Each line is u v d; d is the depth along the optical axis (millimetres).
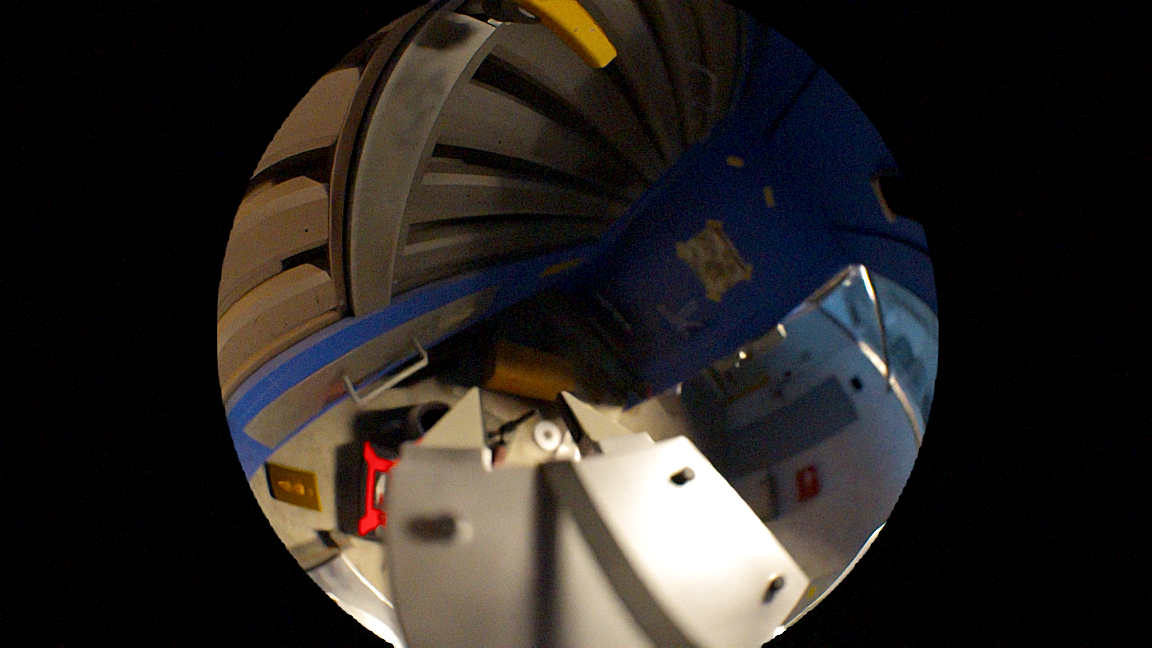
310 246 80
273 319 71
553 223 383
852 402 1474
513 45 66
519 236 321
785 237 475
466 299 313
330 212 78
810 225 414
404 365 412
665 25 74
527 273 429
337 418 261
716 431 3221
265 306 59
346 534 153
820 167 252
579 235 511
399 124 68
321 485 173
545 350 682
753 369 3952
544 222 361
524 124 145
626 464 58
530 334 699
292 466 141
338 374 166
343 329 144
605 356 870
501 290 400
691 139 397
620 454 61
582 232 507
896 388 289
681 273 679
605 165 300
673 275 694
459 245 232
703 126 386
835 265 405
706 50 120
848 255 359
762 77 166
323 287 110
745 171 455
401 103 57
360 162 67
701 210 571
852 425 1296
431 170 130
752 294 593
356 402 178
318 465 189
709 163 496
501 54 71
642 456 62
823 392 2058
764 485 1919
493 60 77
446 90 69
